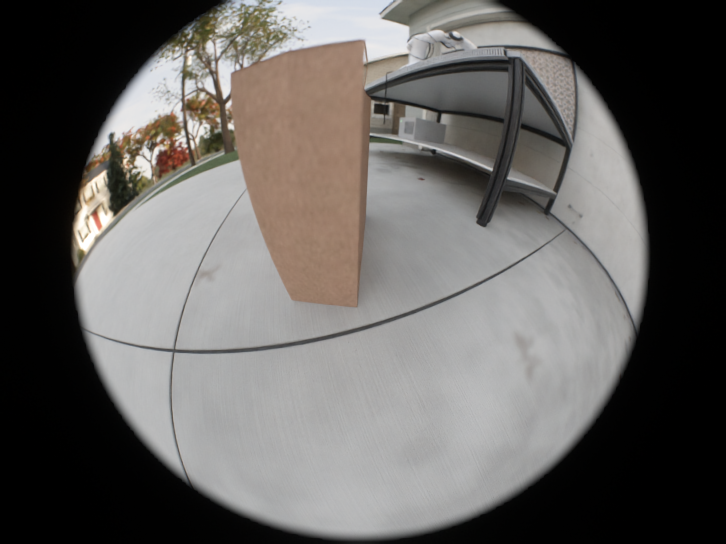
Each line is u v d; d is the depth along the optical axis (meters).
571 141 0.364
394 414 0.180
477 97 0.706
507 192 1.130
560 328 0.228
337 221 0.201
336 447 0.137
